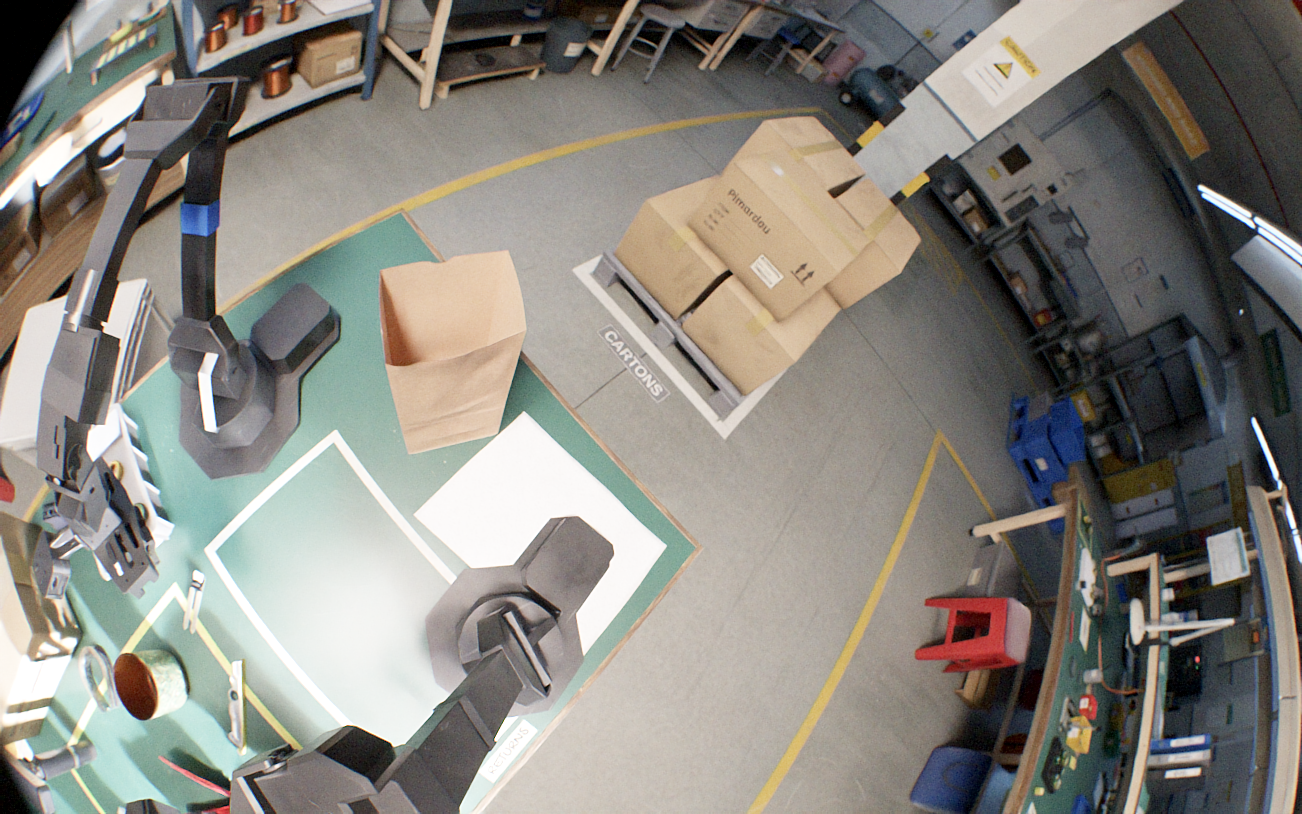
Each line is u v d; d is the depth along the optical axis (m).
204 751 0.248
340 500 0.474
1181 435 3.957
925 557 2.233
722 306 1.491
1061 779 1.195
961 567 2.399
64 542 0.102
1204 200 2.016
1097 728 1.140
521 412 0.646
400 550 0.500
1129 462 4.663
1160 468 4.259
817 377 2.198
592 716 1.203
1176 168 2.022
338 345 0.520
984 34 1.158
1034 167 3.281
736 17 2.316
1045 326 4.808
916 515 2.293
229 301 0.922
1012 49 1.134
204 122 0.145
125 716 0.175
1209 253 2.838
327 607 0.425
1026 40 1.070
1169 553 5.036
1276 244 1.044
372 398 0.532
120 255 0.123
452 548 0.537
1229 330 3.067
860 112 4.463
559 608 0.535
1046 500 3.514
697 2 2.069
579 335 1.593
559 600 0.539
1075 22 0.878
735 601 1.581
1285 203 1.210
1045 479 3.250
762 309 1.473
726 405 1.737
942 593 2.230
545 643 0.487
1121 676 1.821
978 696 2.016
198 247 0.237
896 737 1.764
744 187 1.219
